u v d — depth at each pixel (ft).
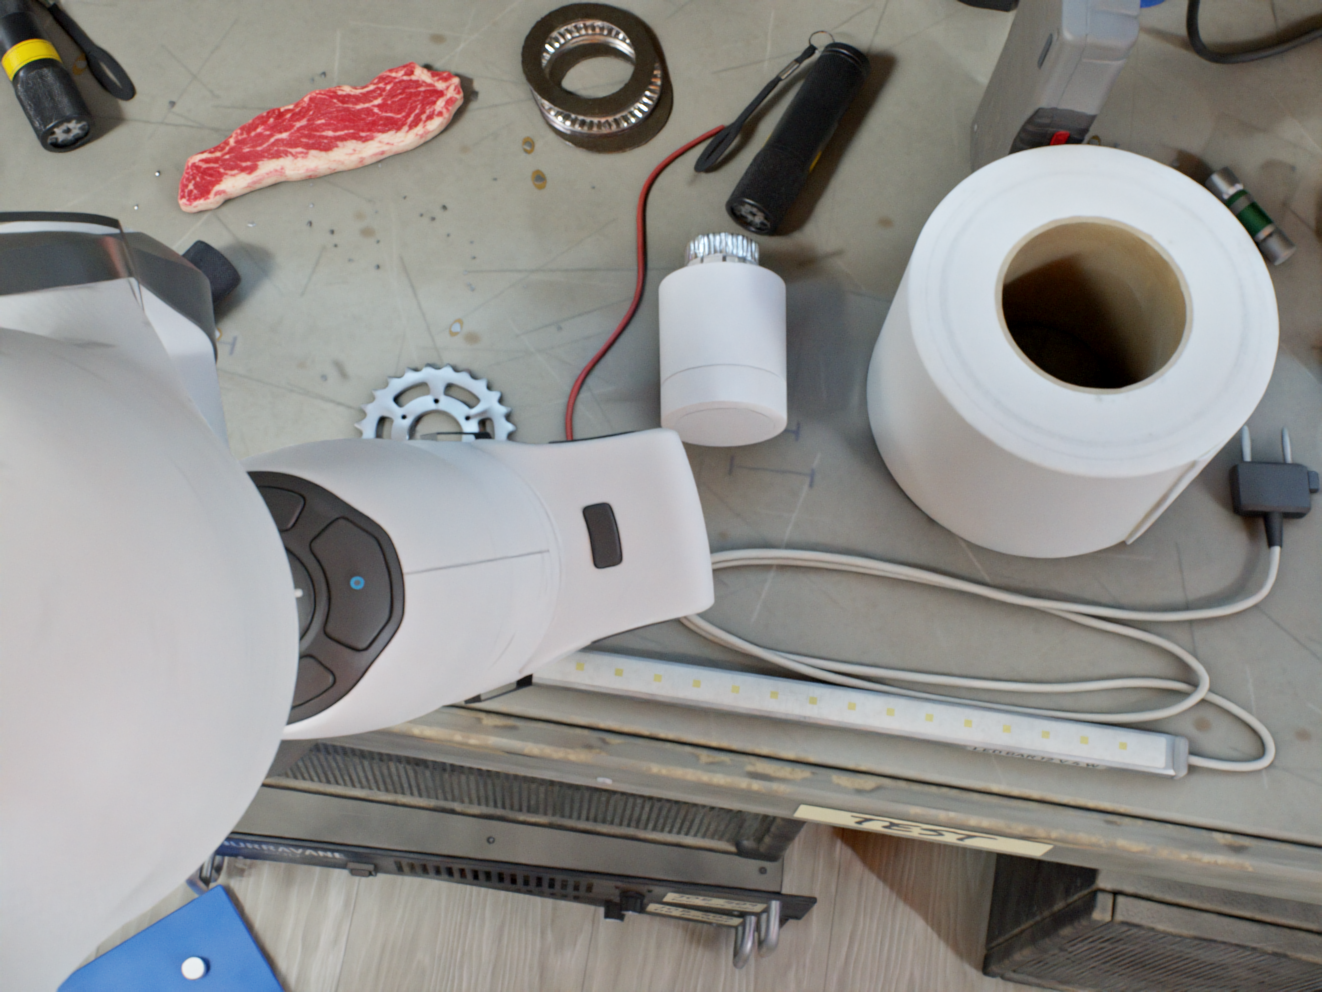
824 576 2.843
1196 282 2.656
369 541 1.693
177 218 2.988
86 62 3.075
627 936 5.223
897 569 2.827
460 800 4.582
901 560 2.859
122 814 0.860
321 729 1.719
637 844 4.709
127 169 3.013
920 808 2.732
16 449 0.848
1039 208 2.682
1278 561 2.868
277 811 4.686
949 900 5.309
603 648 2.785
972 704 2.774
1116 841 2.732
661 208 3.044
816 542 2.861
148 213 2.988
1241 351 2.624
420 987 5.144
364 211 3.012
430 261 2.988
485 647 1.885
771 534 2.862
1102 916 4.193
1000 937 5.062
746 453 2.905
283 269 2.968
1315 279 3.068
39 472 0.848
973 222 2.669
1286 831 2.748
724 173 3.073
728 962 5.214
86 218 1.627
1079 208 2.686
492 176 3.047
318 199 3.014
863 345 2.980
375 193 3.024
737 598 2.823
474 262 2.991
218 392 2.011
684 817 4.417
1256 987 4.861
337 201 3.015
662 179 3.063
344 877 5.234
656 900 4.882
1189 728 2.794
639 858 4.697
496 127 3.078
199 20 3.116
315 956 5.156
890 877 5.321
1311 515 2.924
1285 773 2.779
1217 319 2.639
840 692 2.747
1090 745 2.741
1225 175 3.074
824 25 3.183
